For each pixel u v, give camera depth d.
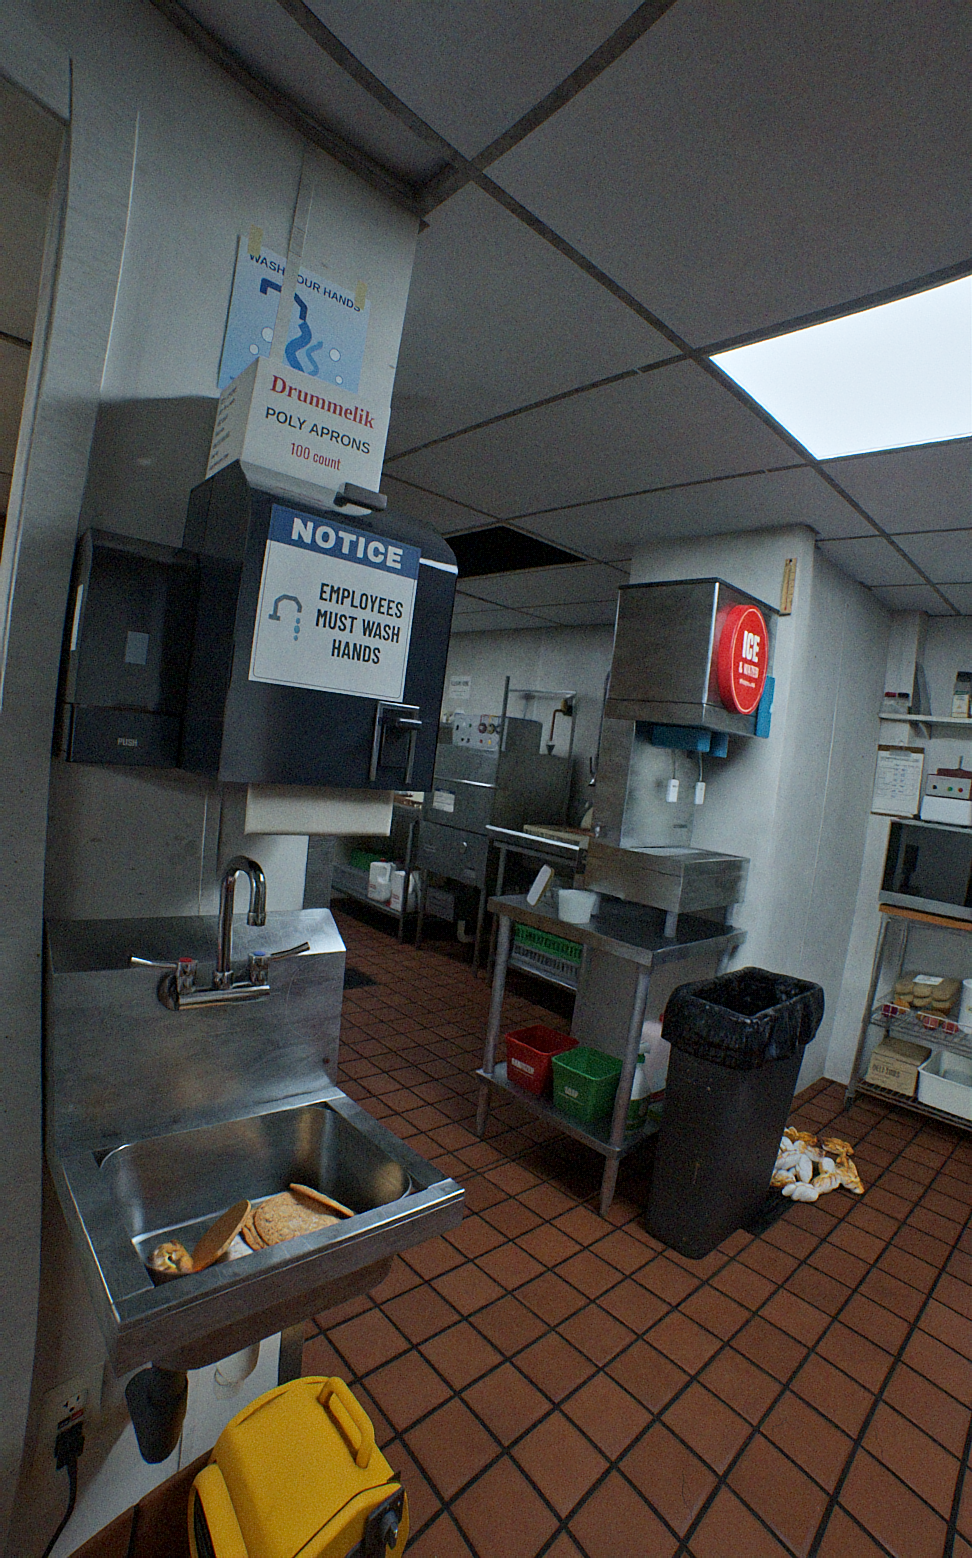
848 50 0.717
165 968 0.822
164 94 0.775
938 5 0.679
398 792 5.932
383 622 0.836
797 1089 2.973
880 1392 1.423
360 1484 0.911
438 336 1.397
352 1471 0.926
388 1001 3.662
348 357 0.995
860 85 0.748
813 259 1.018
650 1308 1.627
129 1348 0.553
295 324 0.930
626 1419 1.304
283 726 0.764
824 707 2.629
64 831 0.815
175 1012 0.870
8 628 0.737
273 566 0.732
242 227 0.858
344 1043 3.069
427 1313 1.541
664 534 2.566
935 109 0.765
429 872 4.968
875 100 0.761
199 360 0.850
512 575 3.553
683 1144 1.869
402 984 3.956
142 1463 0.952
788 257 1.023
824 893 2.848
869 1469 1.259
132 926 0.868
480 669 5.371
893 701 3.075
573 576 3.395
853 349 1.249
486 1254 1.786
